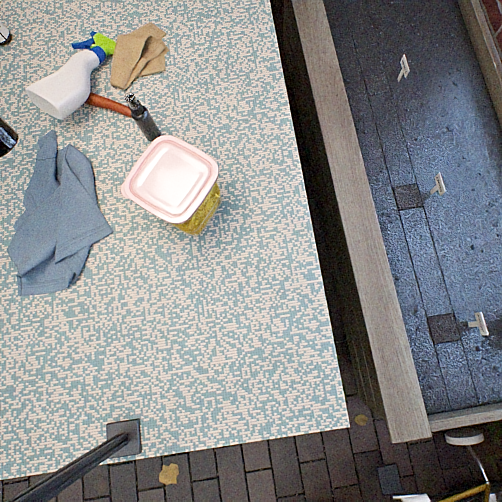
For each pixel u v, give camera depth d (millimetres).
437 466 1445
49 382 739
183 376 730
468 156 1186
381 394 969
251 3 914
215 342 741
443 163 1185
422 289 1102
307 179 1726
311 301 751
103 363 742
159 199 654
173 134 846
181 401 720
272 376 723
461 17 1299
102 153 843
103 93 877
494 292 1091
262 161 822
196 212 691
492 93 1220
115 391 729
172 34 905
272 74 868
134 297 768
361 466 1456
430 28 1295
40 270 779
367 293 1025
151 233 797
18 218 812
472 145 1194
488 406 1015
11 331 764
